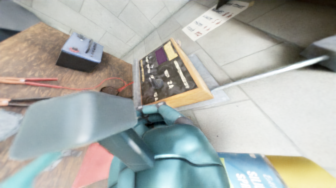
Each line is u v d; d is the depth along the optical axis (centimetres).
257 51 30.5
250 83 28.2
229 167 15.1
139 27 85.3
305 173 11.3
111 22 77.6
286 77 24.2
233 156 16.5
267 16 33.0
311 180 10.8
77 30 79.2
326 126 18.3
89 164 31.3
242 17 38.7
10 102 26.5
